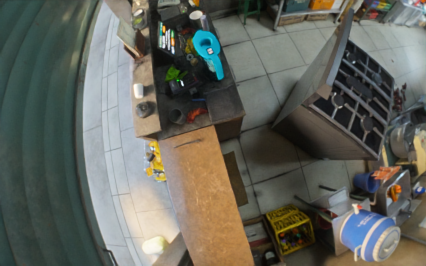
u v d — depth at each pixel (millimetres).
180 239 1309
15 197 144
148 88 752
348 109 837
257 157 1691
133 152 1832
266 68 1940
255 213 1540
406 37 1897
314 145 1295
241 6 2152
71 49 484
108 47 2358
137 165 1787
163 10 1000
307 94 853
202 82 951
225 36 2123
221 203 774
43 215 212
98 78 2200
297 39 2017
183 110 919
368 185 1317
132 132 1899
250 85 1902
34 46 276
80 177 406
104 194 1724
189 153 855
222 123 931
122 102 2025
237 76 1946
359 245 493
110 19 2604
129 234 1567
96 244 339
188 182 816
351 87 840
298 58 1939
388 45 1880
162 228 1571
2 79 159
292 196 1544
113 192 1723
